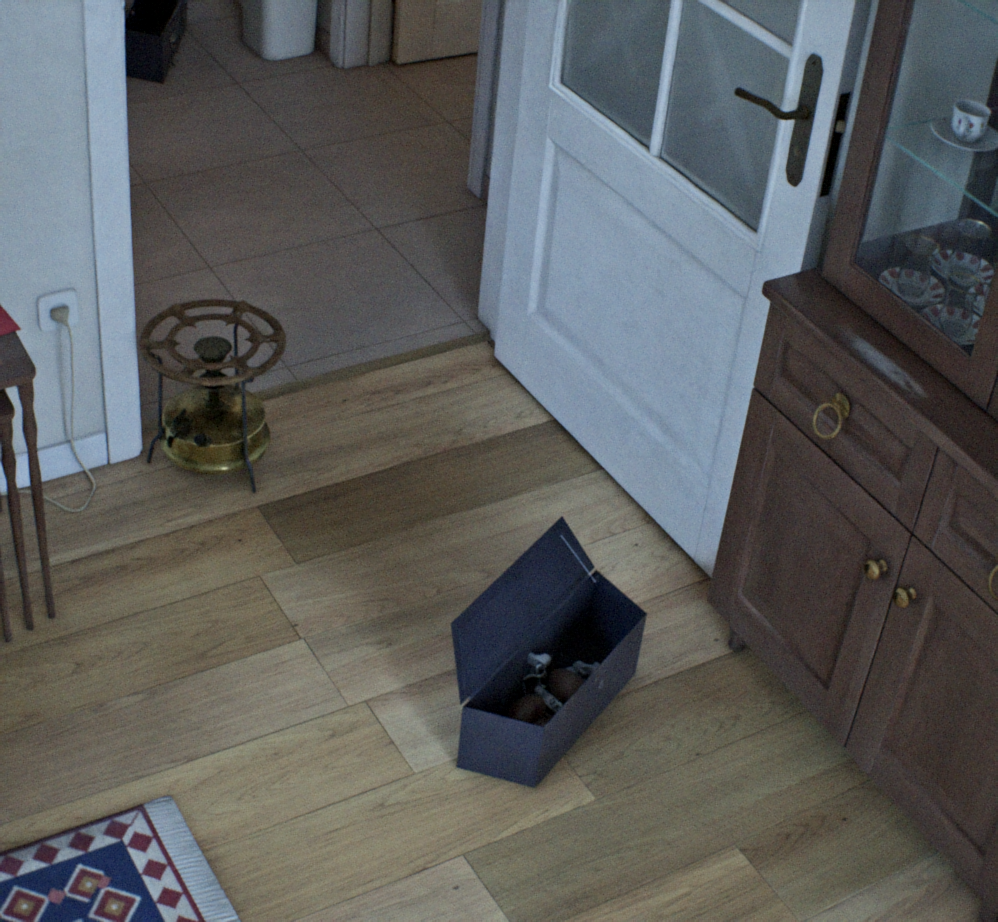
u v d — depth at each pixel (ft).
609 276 11.031
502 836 9.130
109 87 9.703
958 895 9.012
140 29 16.736
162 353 12.416
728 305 9.999
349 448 11.710
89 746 9.359
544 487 11.554
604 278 11.090
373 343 12.740
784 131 9.084
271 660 10.036
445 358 12.667
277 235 13.859
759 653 9.917
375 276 13.483
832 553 9.045
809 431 8.947
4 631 9.883
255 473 11.408
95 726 9.483
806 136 8.916
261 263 13.502
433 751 9.580
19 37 9.249
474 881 8.870
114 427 11.195
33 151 9.729
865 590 8.860
